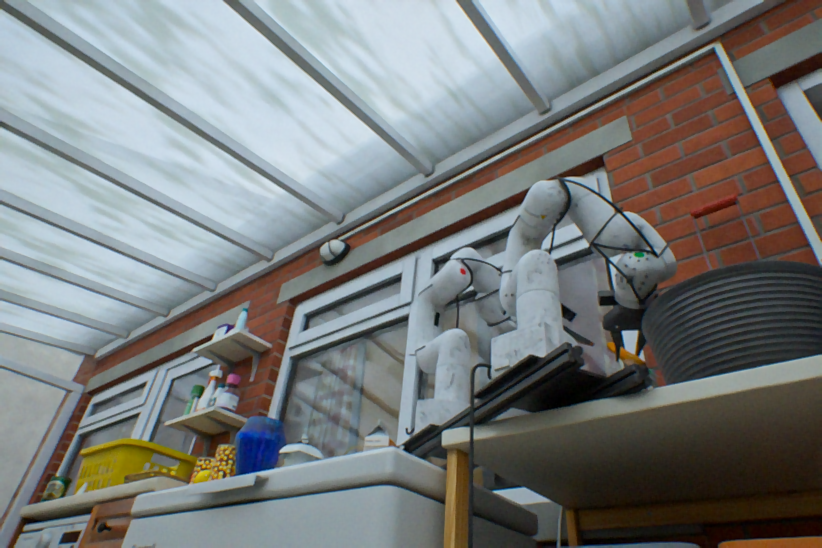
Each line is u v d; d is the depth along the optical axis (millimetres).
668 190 1566
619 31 1951
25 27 1801
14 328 3889
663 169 1619
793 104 1506
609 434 813
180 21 1789
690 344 860
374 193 2626
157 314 3617
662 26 1926
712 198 1458
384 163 2414
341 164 2656
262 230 3122
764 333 787
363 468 871
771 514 997
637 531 1133
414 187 2423
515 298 1008
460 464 910
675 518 1094
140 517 1290
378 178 2528
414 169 2578
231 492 1072
